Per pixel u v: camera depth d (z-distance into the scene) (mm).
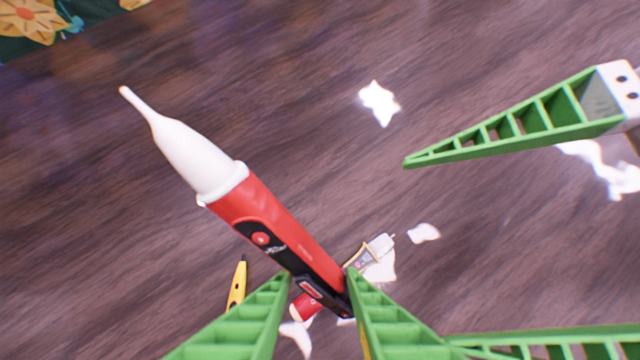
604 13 475
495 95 411
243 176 101
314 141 383
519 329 295
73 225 340
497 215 342
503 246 328
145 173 366
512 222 339
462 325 297
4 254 327
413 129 390
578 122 117
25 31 422
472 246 328
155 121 86
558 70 429
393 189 356
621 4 484
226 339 91
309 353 288
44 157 376
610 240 330
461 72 428
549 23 467
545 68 430
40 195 355
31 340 294
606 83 116
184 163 90
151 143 383
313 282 134
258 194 109
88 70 433
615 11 477
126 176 365
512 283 313
